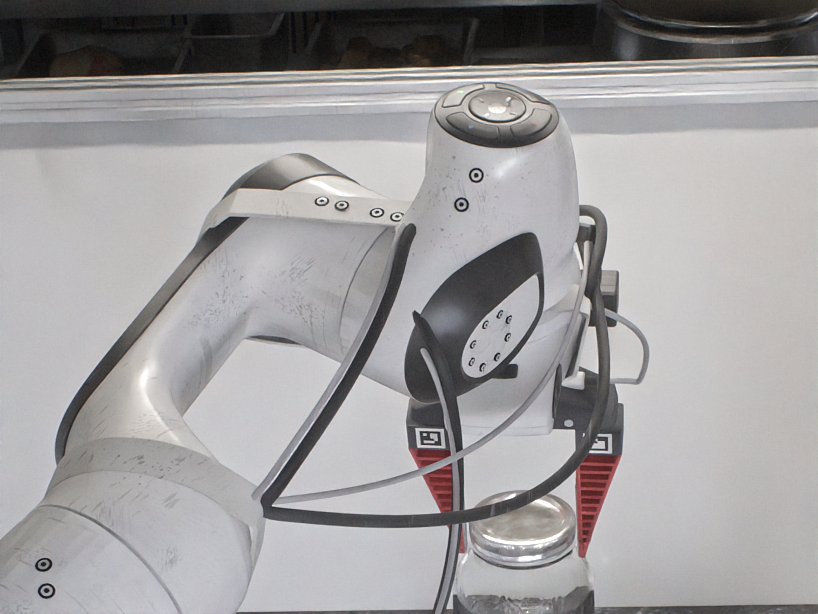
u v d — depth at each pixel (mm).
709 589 2396
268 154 2177
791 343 2249
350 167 2179
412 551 2390
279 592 2424
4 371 2307
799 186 2167
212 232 1313
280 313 1320
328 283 1292
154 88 2119
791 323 2239
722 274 2216
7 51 4731
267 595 2427
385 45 4686
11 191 2209
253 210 1303
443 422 1481
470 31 4595
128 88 2121
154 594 1137
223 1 3996
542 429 1378
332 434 2325
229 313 1307
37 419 2333
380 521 1213
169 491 1159
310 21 5583
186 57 4655
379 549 2391
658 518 2356
